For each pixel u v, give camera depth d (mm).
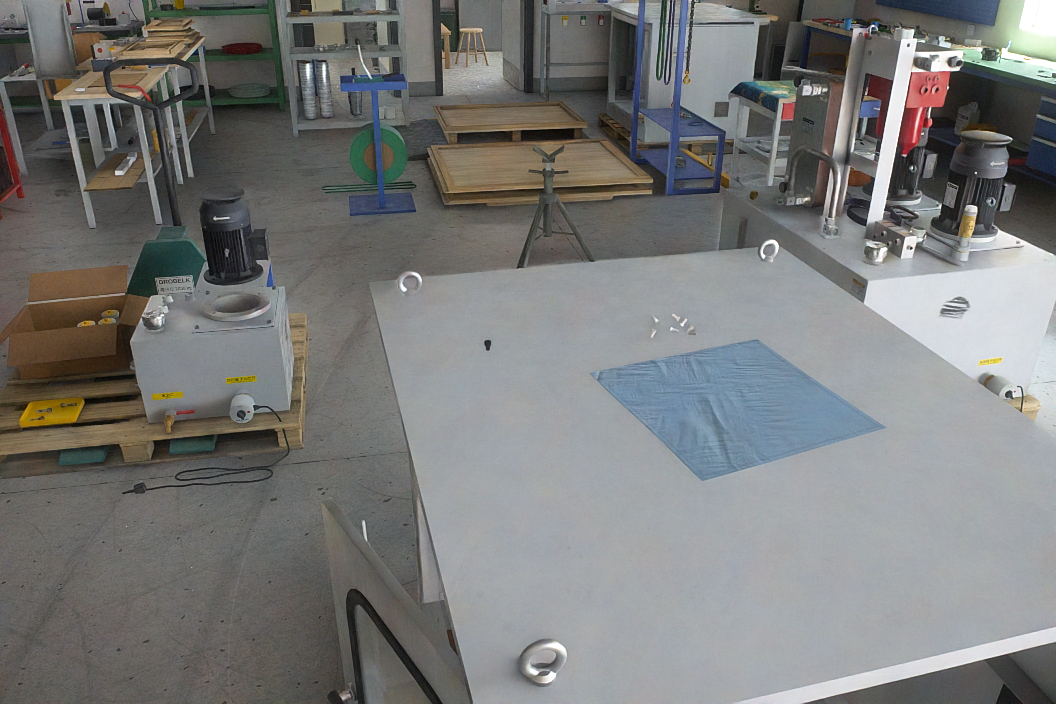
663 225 5593
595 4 9039
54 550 2734
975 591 1051
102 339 3431
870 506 1203
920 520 1175
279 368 3203
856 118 3392
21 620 2461
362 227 5519
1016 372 3350
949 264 3113
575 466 1286
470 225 5565
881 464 1294
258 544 2775
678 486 1243
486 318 1745
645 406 1440
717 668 944
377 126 5550
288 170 6703
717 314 1770
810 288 1896
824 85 3416
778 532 1152
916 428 1385
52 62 6371
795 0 9680
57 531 2818
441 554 1109
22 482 3057
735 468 1282
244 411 3116
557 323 1726
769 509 1196
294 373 3546
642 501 1211
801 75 3572
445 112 7718
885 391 1492
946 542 1134
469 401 1452
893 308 3048
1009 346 3277
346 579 1346
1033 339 3293
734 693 913
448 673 1065
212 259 3596
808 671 940
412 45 9080
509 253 5121
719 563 1097
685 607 1027
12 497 2978
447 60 10905
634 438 1355
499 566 1089
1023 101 6951
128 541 2779
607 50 9516
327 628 2454
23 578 2617
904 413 1426
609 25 9397
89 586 2591
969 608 1025
